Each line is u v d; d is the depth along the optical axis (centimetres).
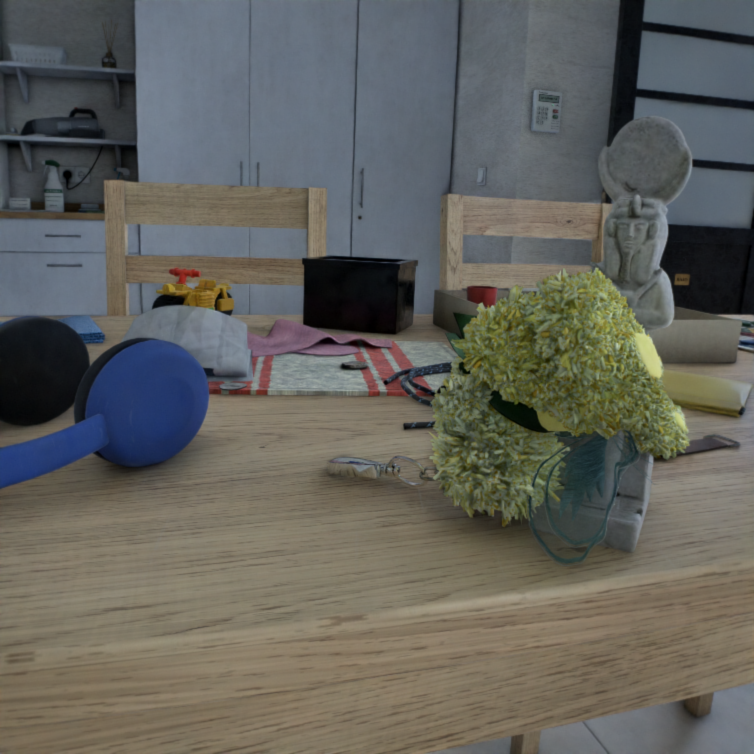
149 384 37.2
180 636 23.8
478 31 328.4
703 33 265.1
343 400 55.7
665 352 76.0
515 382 29.1
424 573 28.8
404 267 87.9
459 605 26.7
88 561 28.5
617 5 291.4
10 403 43.9
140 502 34.6
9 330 43.4
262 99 329.9
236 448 43.3
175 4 309.4
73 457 34.3
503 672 33.2
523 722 34.3
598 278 30.3
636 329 28.1
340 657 25.6
